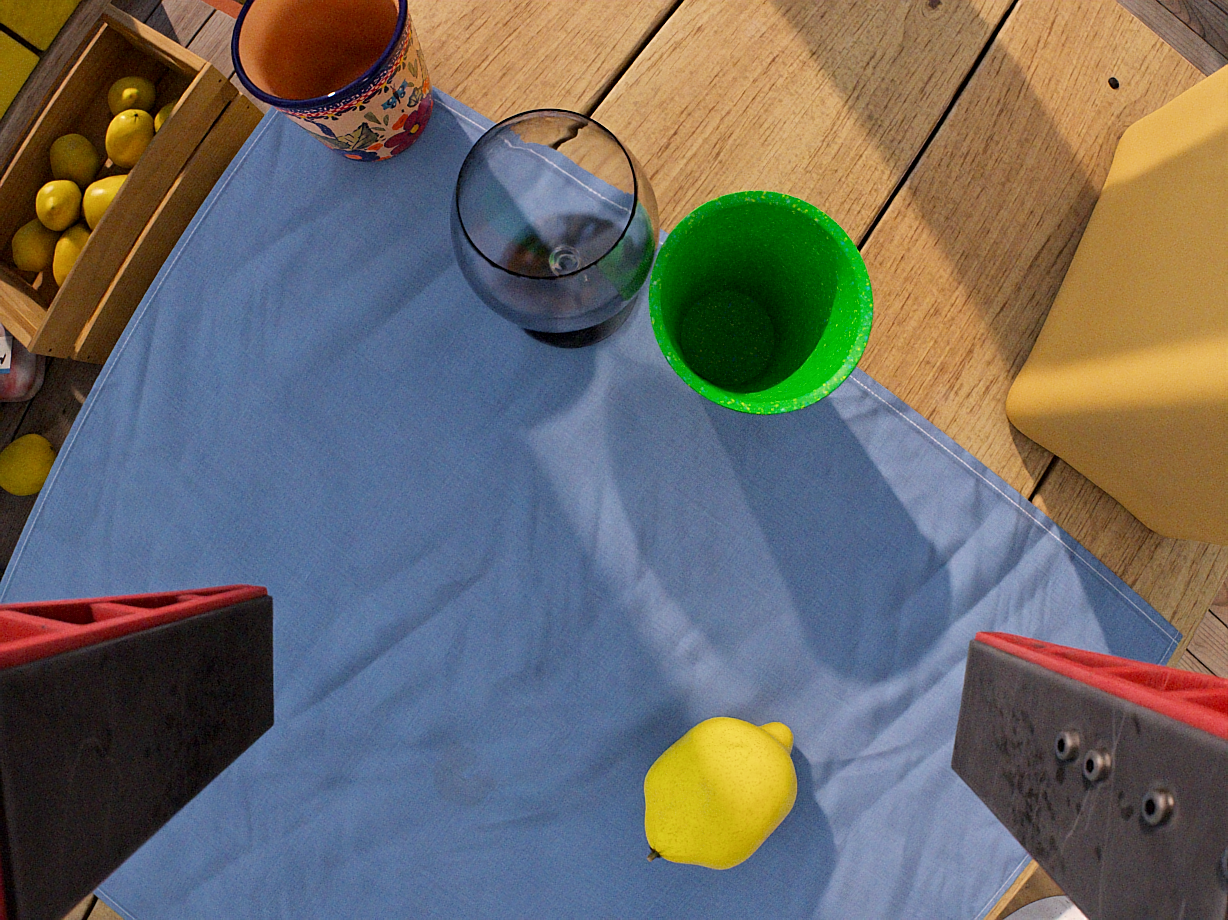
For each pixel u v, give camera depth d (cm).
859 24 39.2
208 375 39.9
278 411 39.9
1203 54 120.6
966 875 39.4
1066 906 52.9
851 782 39.5
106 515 40.1
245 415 39.9
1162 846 5.1
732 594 39.5
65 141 84.1
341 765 40.0
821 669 39.4
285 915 40.2
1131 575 39.1
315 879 40.1
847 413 39.3
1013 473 39.2
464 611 39.8
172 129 75.5
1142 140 35.4
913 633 39.3
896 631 39.4
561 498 39.6
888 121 39.2
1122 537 39.1
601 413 39.5
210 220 39.9
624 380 39.5
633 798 39.7
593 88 39.5
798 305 35.0
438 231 39.6
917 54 39.1
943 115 41.2
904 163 39.2
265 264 39.8
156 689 6.8
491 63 39.6
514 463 39.7
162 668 7.0
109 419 40.1
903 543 39.3
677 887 39.7
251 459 39.9
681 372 29.0
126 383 40.0
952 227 39.2
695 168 39.4
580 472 39.6
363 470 39.8
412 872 40.0
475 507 39.7
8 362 86.9
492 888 39.9
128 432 40.1
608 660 39.7
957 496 39.2
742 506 39.5
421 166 39.6
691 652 39.6
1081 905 6.0
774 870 39.6
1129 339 29.1
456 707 39.8
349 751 40.0
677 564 39.5
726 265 35.3
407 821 39.9
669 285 31.2
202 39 90.2
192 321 39.9
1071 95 38.9
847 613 39.4
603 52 39.5
